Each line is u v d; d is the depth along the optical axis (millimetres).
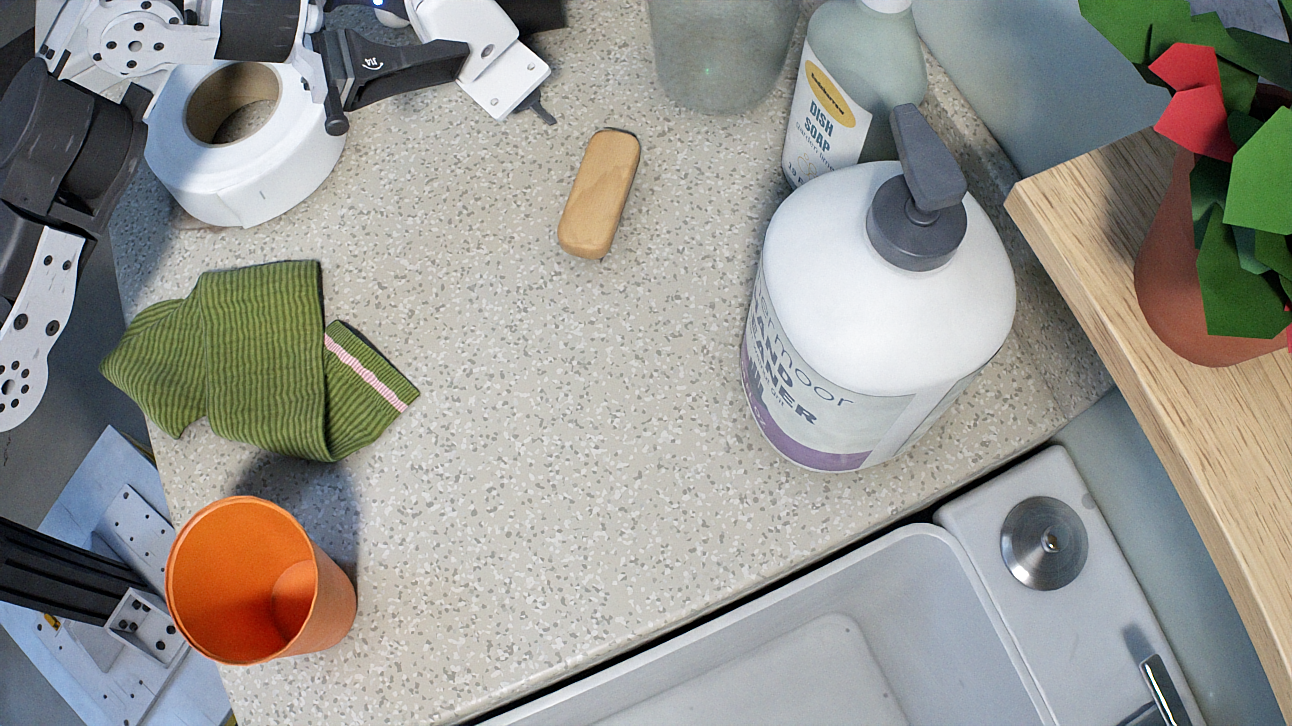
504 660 546
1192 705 578
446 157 675
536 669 545
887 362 427
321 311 619
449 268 641
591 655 550
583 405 606
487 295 634
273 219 655
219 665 539
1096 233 368
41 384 447
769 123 688
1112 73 449
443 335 623
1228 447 334
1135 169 381
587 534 576
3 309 412
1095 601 609
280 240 649
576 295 635
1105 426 596
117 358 591
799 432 528
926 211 395
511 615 557
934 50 608
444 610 557
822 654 892
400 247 647
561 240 614
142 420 1536
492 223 655
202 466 586
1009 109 556
